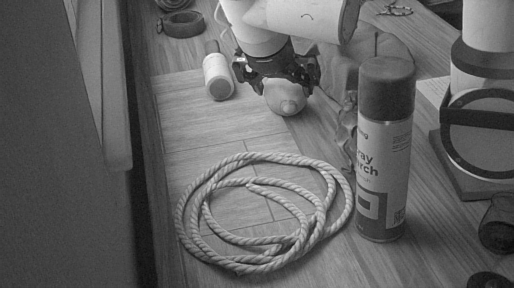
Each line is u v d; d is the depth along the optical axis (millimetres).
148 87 1192
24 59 359
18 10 367
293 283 725
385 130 681
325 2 737
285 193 873
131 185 1026
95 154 613
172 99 1141
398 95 656
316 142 982
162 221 842
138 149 1471
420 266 734
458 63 656
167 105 1123
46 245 328
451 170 863
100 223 557
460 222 795
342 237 786
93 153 599
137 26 1473
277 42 863
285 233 801
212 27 1431
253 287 724
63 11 571
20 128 318
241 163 932
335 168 886
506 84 626
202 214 847
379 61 684
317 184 887
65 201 405
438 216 808
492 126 649
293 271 742
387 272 730
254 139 1002
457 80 668
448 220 800
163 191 901
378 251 761
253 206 854
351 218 818
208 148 989
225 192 886
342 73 1065
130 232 845
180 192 894
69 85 521
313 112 1063
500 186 825
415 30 1329
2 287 240
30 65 373
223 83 1096
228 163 926
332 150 959
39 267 304
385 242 773
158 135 1037
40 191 337
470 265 729
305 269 743
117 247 656
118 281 610
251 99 1118
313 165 905
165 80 1211
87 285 430
